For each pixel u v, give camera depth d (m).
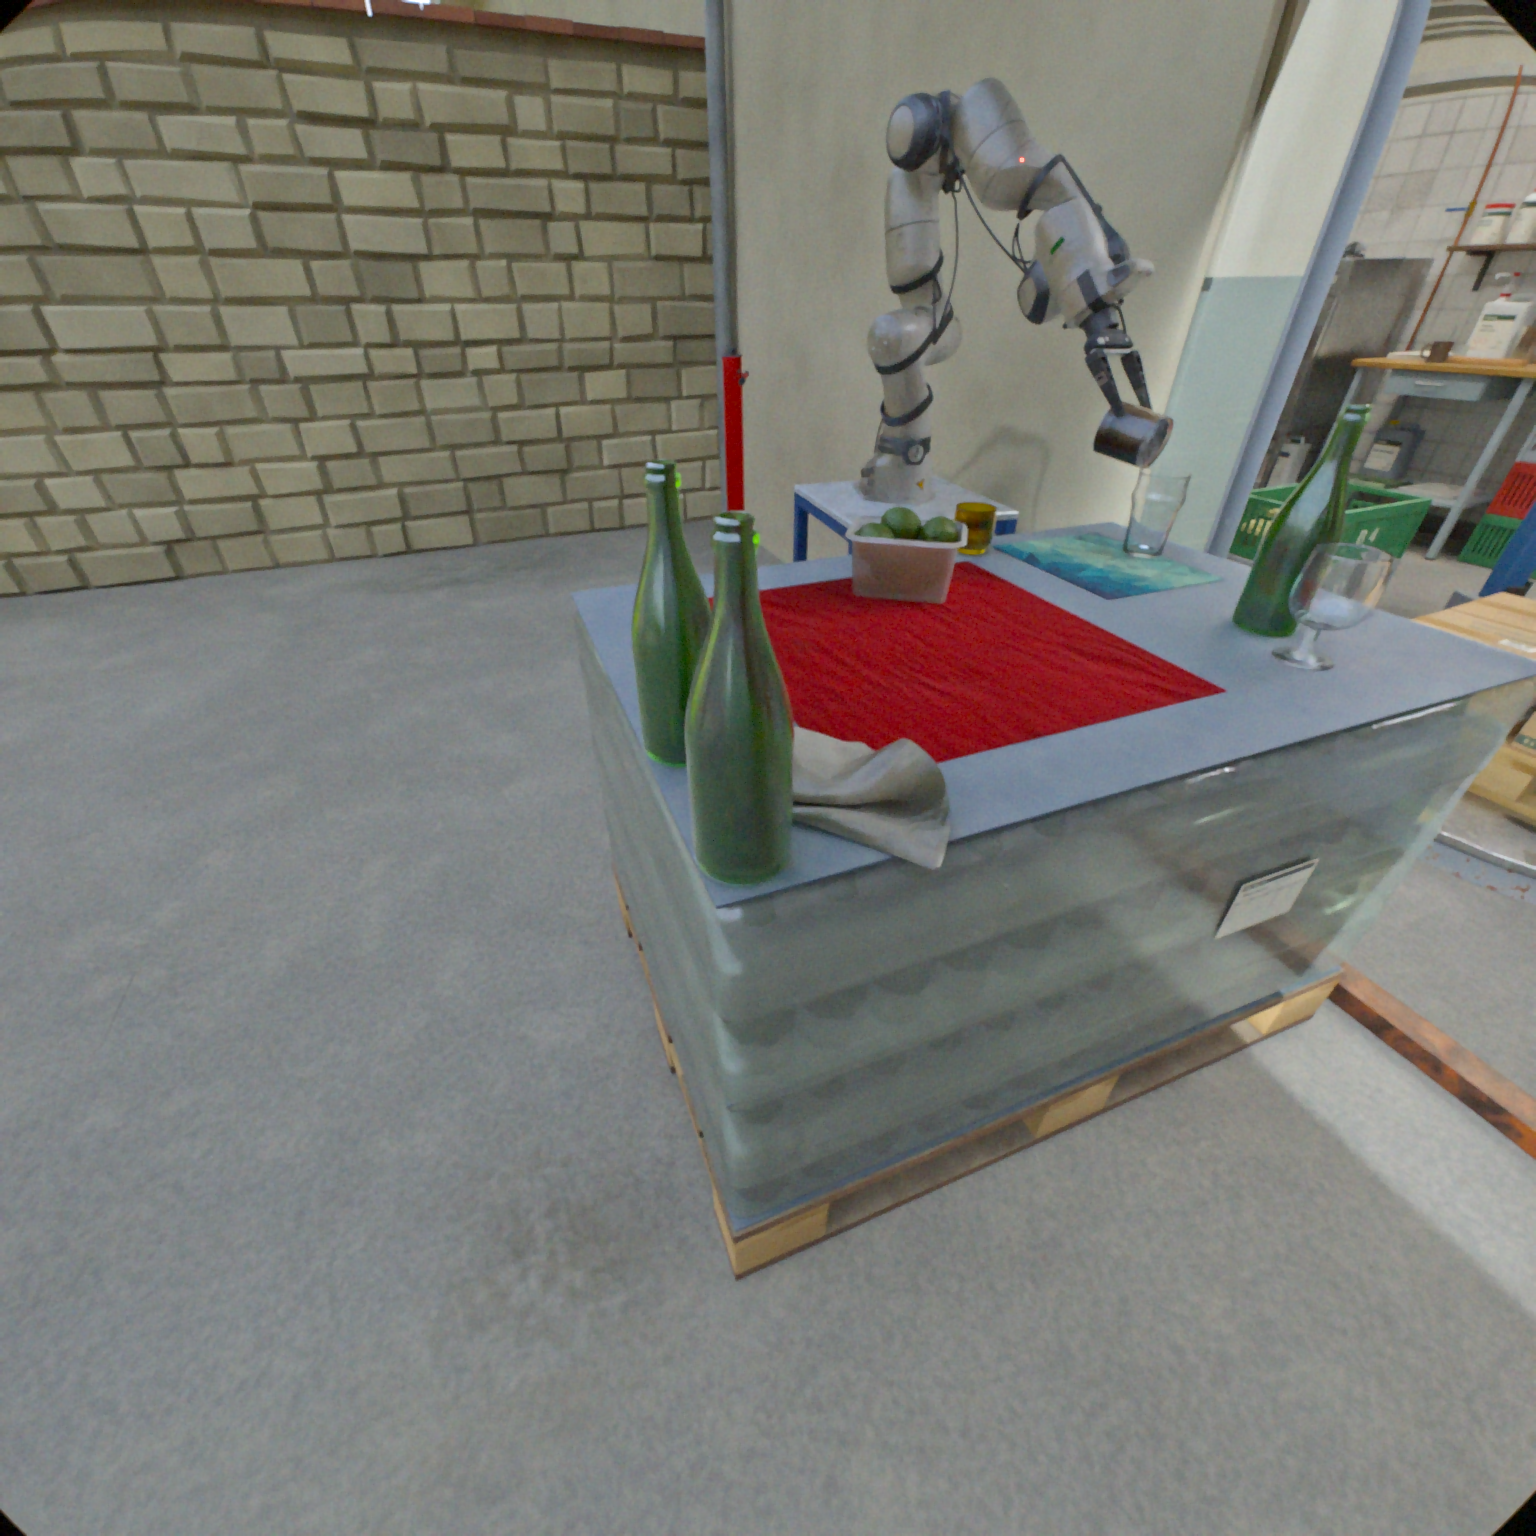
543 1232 1.060
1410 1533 0.797
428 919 1.593
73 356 2.983
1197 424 1.558
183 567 3.507
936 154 1.272
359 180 3.006
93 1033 1.354
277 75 2.784
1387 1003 1.331
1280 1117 1.200
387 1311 0.980
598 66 3.098
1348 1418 0.885
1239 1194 1.099
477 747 2.196
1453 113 3.587
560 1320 0.969
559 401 3.714
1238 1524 0.810
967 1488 0.834
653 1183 1.117
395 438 3.533
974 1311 0.974
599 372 3.724
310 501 3.547
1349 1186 1.109
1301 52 1.216
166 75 2.675
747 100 2.965
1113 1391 0.905
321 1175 1.131
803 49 2.498
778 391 3.281
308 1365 0.933
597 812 1.918
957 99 1.252
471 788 2.014
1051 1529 0.807
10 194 2.690
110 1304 0.993
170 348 3.083
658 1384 0.912
